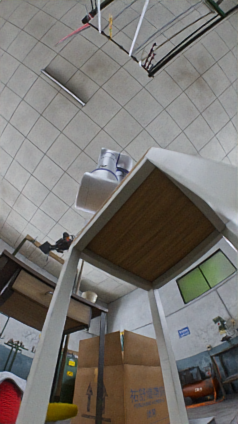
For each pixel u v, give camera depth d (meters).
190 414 0.732
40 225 3.655
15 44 1.839
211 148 2.799
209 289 2.868
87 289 4.776
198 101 2.400
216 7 0.655
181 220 0.410
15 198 3.337
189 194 0.344
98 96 2.444
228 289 2.485
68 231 3.717
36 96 2.393
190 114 2.531
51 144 2.826
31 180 3.149
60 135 2.757
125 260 0.474
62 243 0.970
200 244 0.442
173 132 2.708
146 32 1.835
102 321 0.608
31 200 3.359
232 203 0.078
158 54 2.039
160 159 0.235
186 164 0.155
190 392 1.300
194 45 1.874
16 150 2.849
